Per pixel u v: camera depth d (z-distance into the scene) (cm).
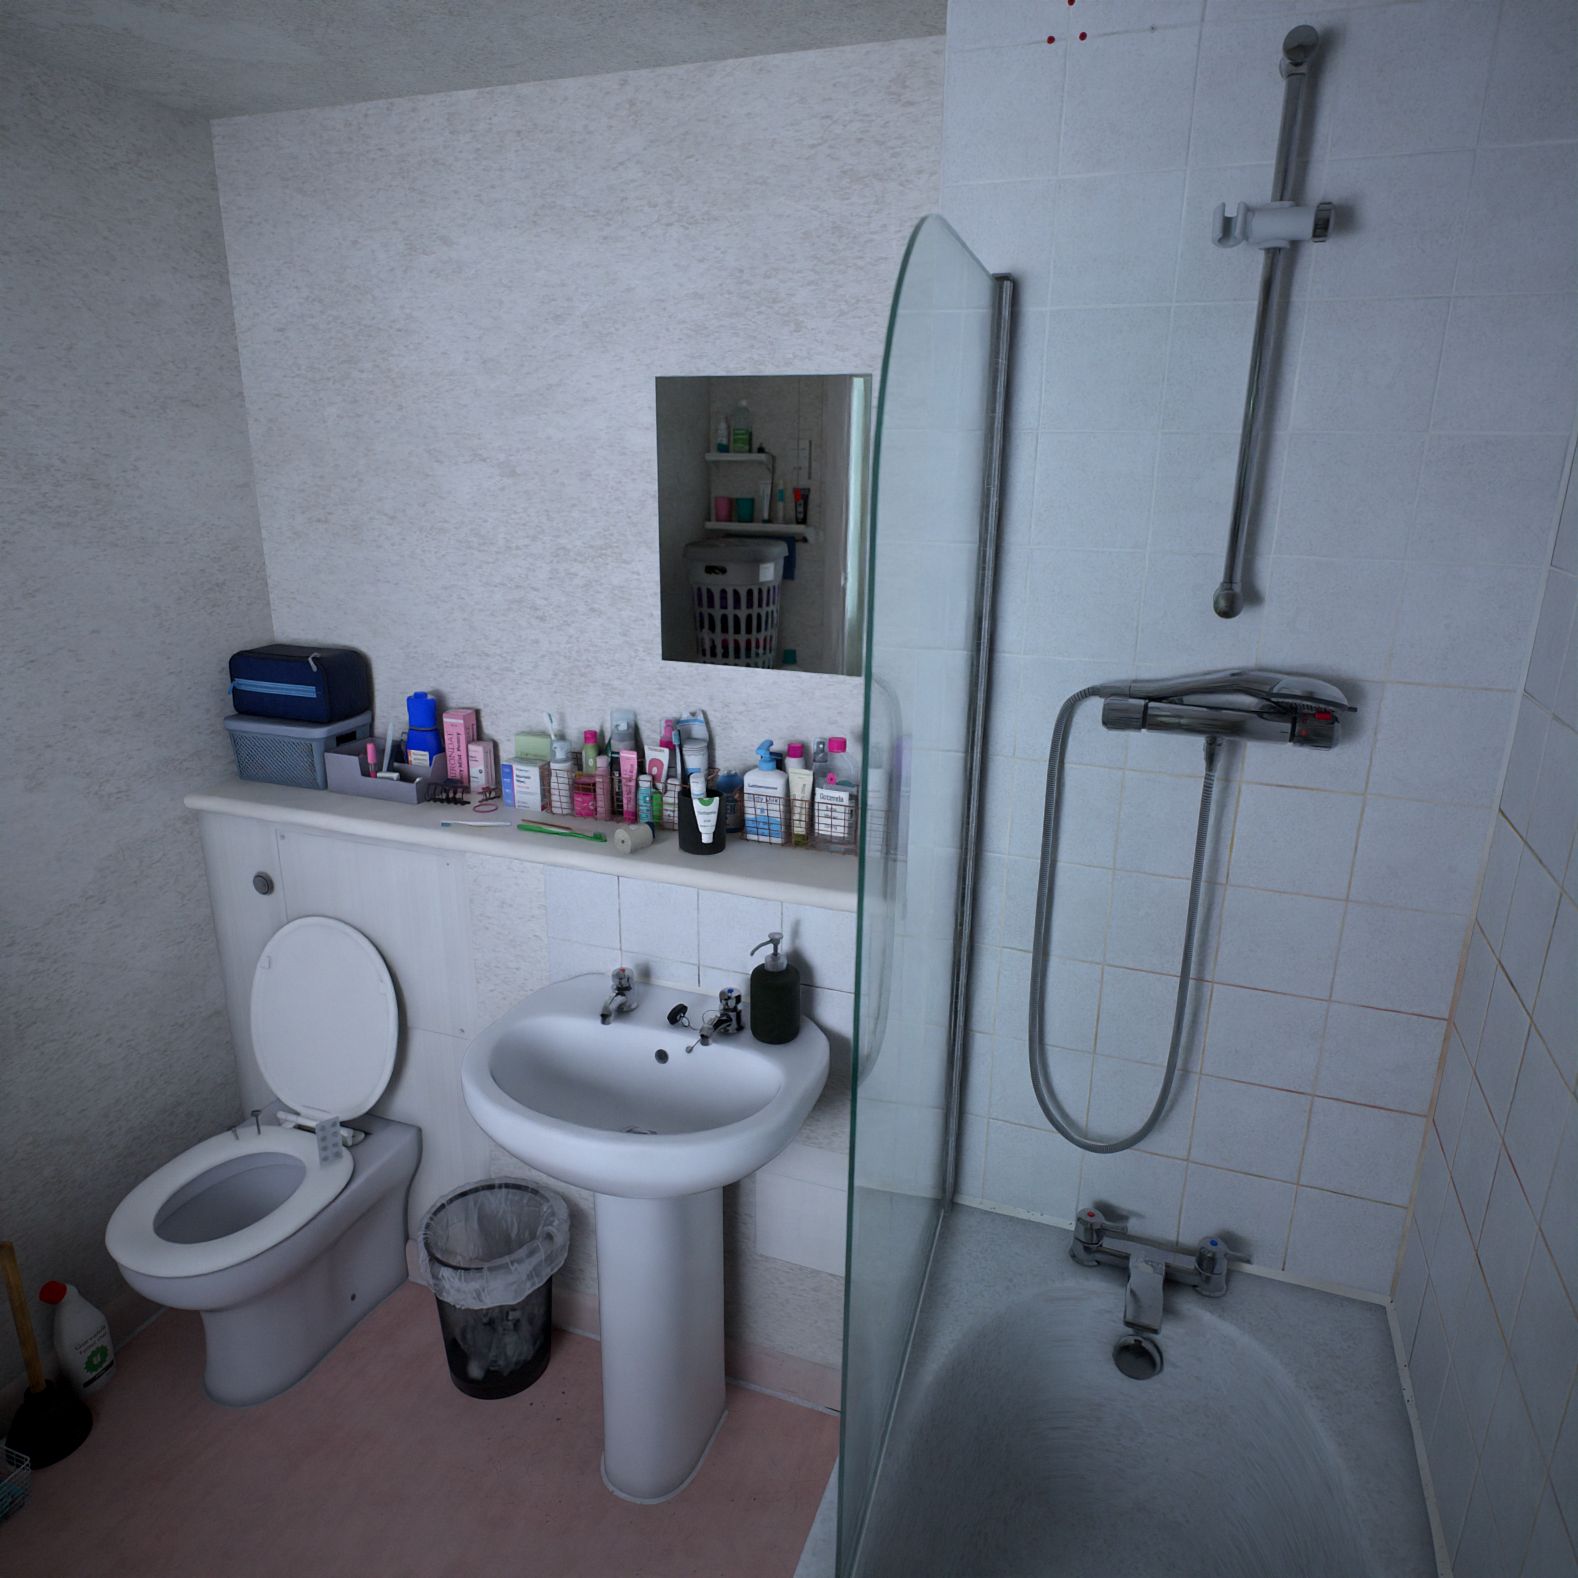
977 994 176.3
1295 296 135.4
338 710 225.2
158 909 221.4
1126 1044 169.7
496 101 191.3
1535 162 123.9
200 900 230.9
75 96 187.6
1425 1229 152.8
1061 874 165.9
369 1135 226.3
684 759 205.7
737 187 180.9
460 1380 211.1
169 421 211.4
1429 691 142.0
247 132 210.1
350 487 223.9
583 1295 225.1
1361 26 126.1
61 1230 209.1
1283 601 145.1
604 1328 184.6
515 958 207.9
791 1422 206.7
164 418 210.3
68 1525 185.9
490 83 189.0
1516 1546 107.7
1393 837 148.3
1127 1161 175.0
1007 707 162.0
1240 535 139.2
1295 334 136.5
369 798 222.3
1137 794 158.7
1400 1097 157.3
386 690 234.8
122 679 208.2
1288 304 135.8
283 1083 228.0
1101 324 143.8
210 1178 216.8
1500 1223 123.0
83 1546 182.4
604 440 201.5
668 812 204.5
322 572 232.2
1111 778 159.4
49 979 201.1
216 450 222.1
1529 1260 113.2
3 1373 201.3
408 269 206.0
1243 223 127.6
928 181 170.6
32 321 185.0
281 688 225.2
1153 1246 176.8
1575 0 119.1
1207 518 145.6
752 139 178.1
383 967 217.4
